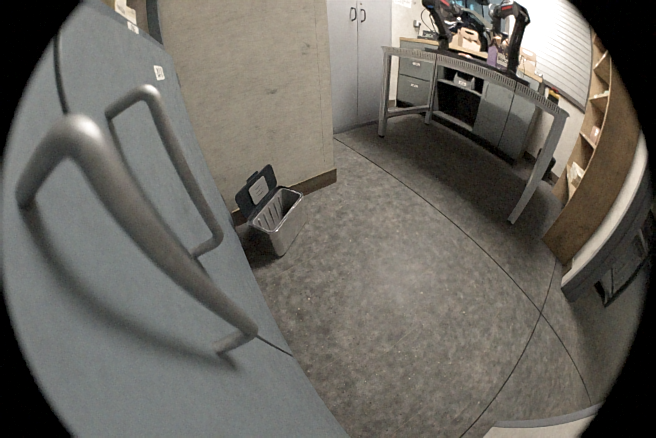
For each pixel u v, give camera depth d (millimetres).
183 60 427
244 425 82
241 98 650
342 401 496
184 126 408
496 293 675
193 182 142
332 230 976
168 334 79
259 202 845
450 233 921
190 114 575
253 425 90
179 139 311
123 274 64
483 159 1430
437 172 1274
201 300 77
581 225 501
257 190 805
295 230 921
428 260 832
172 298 105
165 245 54
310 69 706
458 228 938
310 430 175
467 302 677
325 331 667
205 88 546
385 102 1389
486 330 581
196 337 108
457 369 509
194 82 507
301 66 679
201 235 256
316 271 834
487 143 1545
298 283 801
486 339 556
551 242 746
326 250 902
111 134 75
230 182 859
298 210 894
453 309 669
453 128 1830
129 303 60
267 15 460
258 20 461
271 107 742
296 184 1069
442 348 576
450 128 1864
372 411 462
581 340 315
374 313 701
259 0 398
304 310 724
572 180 641
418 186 1173
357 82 1436
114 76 69
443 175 1250
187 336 98
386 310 704
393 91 2146
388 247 893
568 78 502
